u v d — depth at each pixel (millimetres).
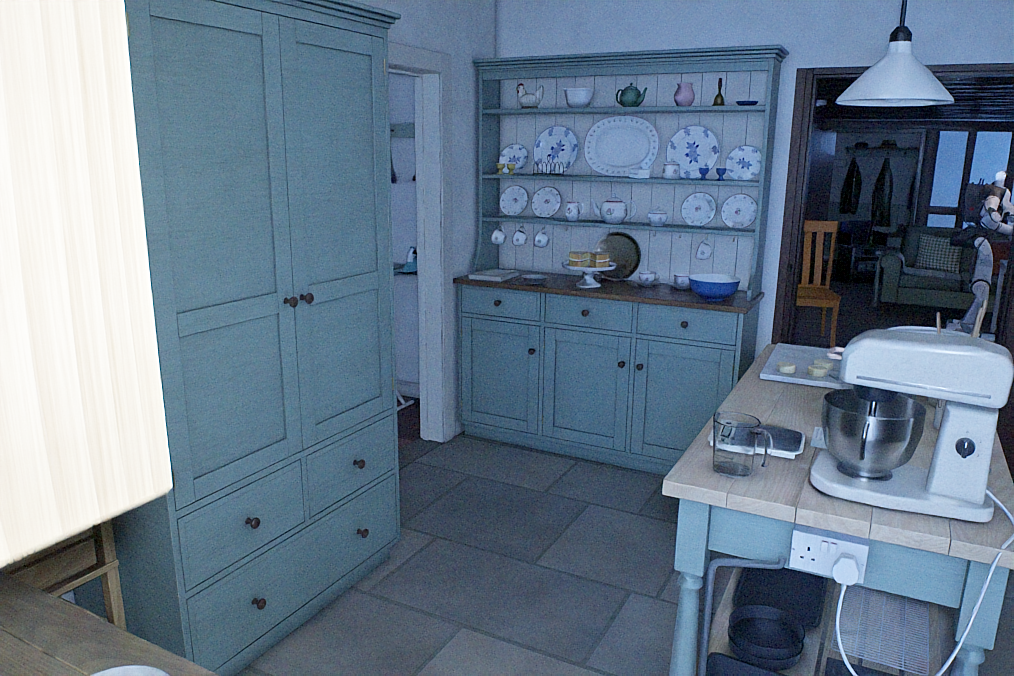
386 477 2815
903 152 11200
